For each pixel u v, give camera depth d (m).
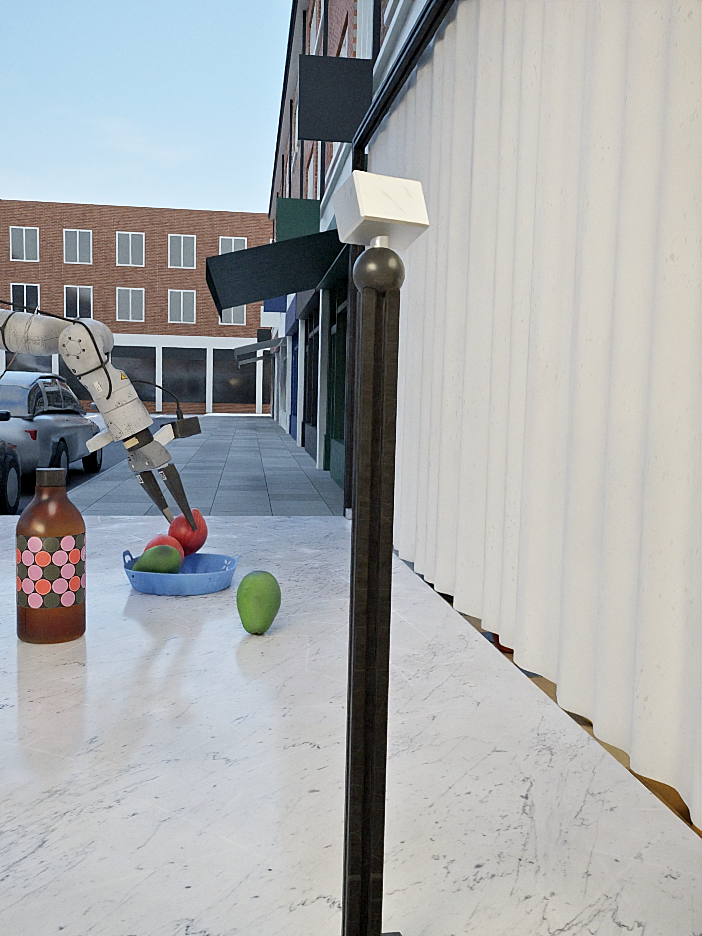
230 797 0.717
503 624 1.170
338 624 1.257
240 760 0.788
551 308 1.019
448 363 1.445
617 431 0.829
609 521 0.841
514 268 1.142
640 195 0.800
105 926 0.543
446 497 1.460
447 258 1.445
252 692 0.966
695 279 0.722
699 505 0.708
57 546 1.116
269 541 1.938
